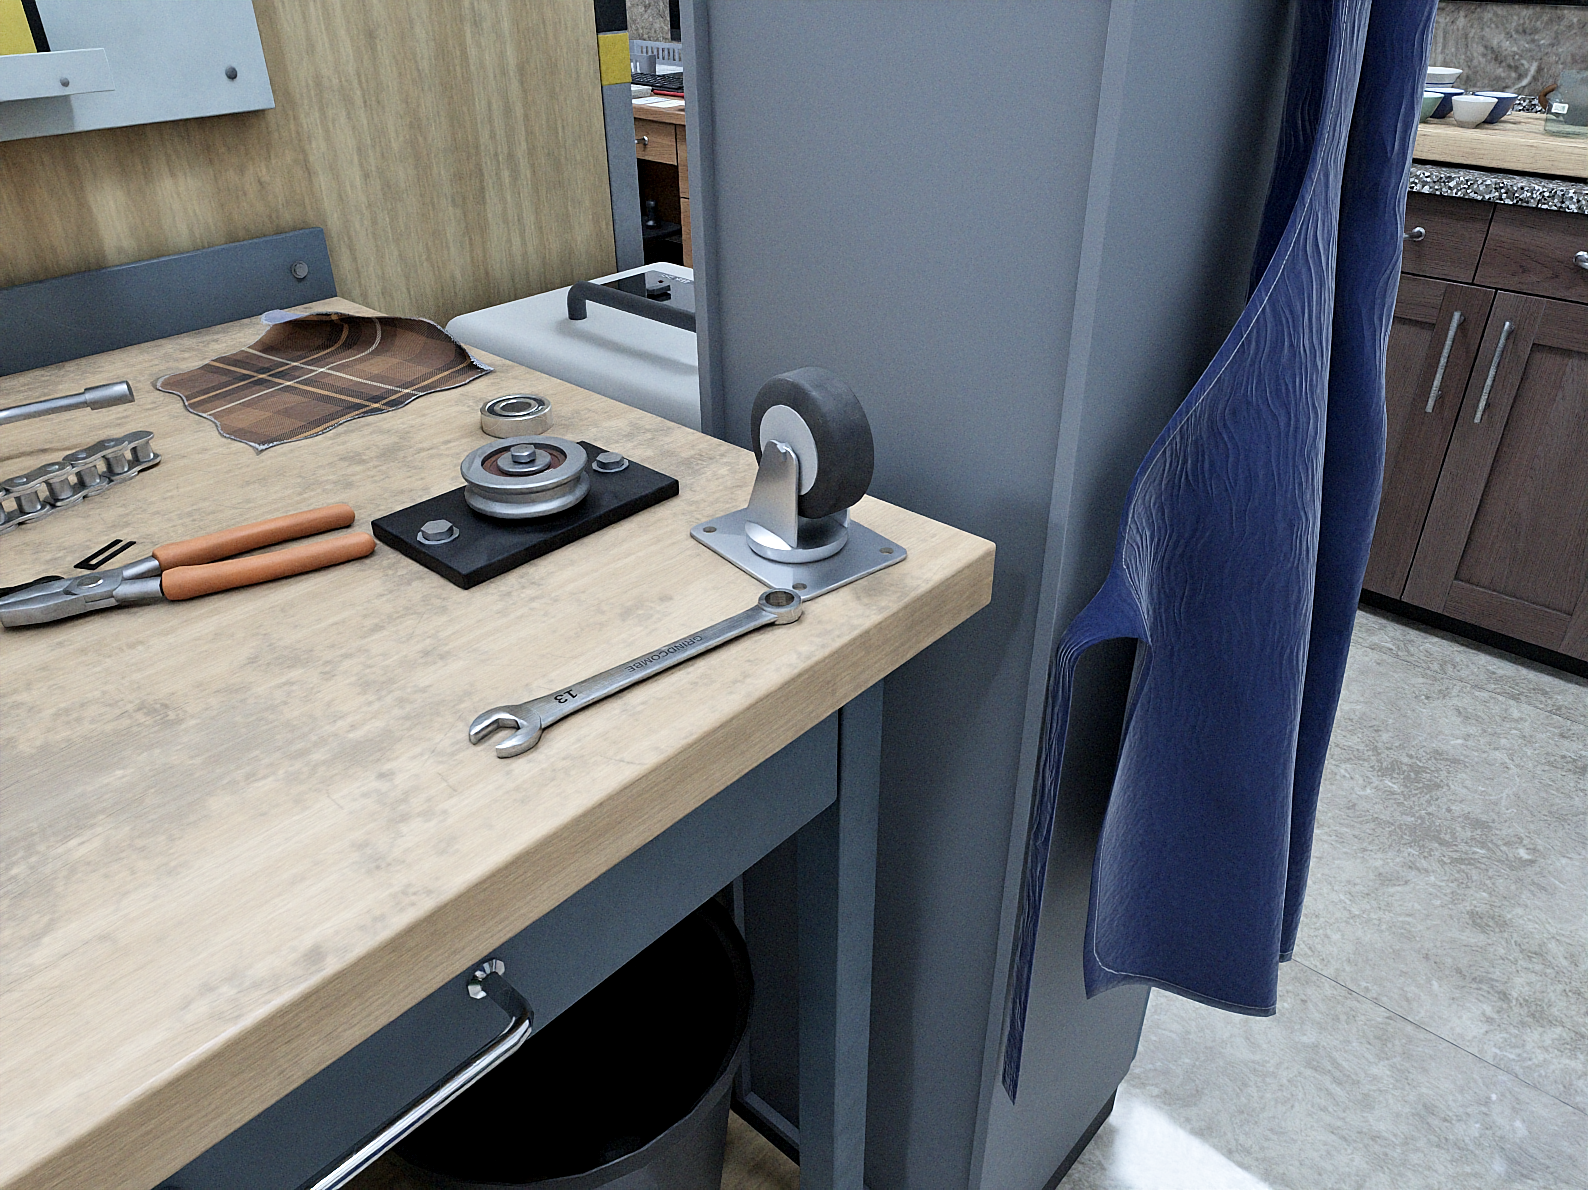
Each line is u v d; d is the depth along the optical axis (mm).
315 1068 386
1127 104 538
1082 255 577
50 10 804
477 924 421
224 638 549
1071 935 923
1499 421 1873
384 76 1017
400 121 1042
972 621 742
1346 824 1680
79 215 878
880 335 701
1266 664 716
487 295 1172
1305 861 847
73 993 369
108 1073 344
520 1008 481
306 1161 459
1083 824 851
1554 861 1613
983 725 772
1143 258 606
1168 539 686
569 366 1004
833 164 675
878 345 705
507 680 518
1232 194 664
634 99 2850
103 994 369
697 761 489
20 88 731
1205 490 665
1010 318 634
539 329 1076
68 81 748
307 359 885
